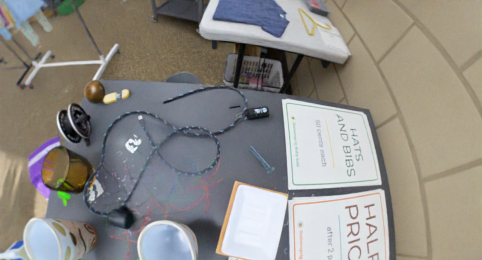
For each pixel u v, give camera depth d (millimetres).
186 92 370
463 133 198
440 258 180
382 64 450
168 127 333
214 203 285
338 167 356
